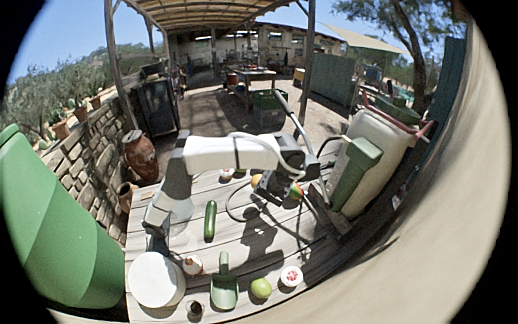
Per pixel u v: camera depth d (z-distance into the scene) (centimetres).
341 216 45.7
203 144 27.1
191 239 46.9
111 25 78.0
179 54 946.2
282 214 56.2
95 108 97.3
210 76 779.5
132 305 22.1
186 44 919.8
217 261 41.3
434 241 5.7
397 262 9.8
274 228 51.5
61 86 418.7
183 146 28.8
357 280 15.2
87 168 73.2
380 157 29.6
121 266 38.9
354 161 32.5
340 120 301.0
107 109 110.6
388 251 16.1
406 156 27.6
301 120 271.2
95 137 89.3
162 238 44.0
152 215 35.1
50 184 17.1
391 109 30.1
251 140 29.7
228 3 235.7
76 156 61.1
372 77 258.3
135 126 164.2
